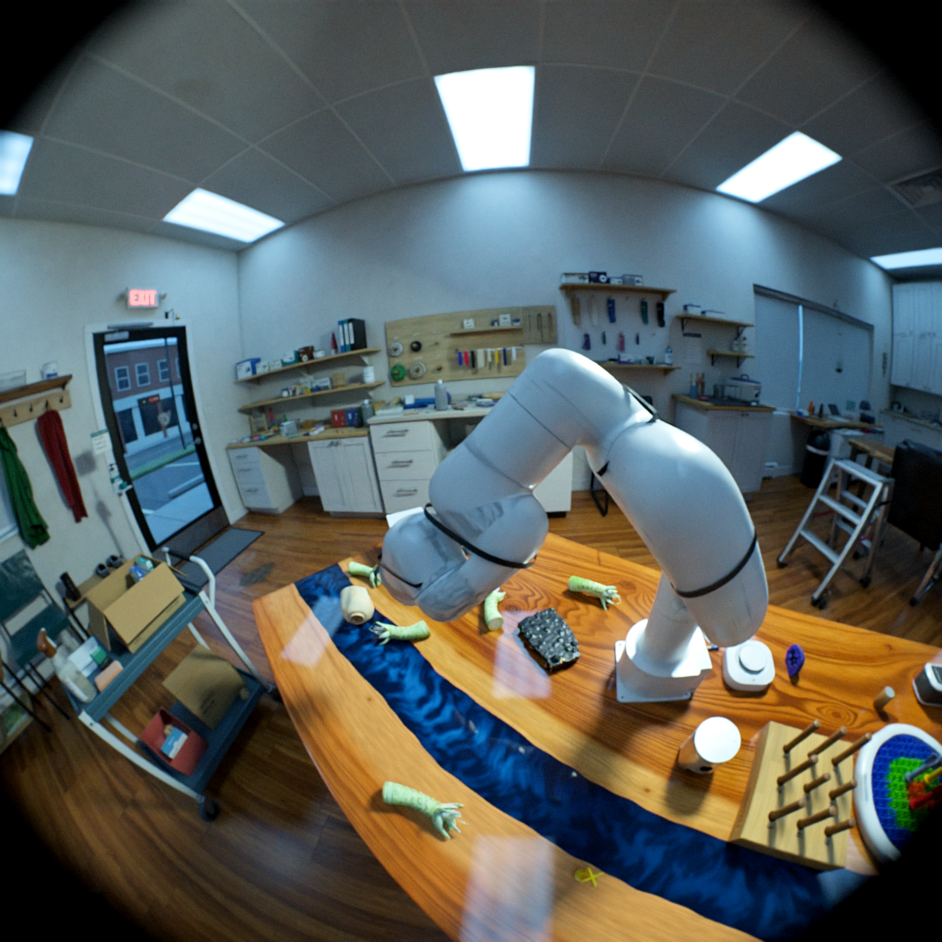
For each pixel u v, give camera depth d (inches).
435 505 11.18
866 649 7.58
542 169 73.06
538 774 10.55
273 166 48.76
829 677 8.15
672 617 12.34
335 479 98.14
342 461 95.19
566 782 9.79
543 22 15.74
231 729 24.28
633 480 7.31
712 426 75.34
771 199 51.11
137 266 46.99
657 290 78.95
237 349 104.53
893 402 64.50
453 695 16.27
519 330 94.48
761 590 6.74
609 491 9.29
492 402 88.61
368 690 16.47
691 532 6.12
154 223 43.58
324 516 106.96
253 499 107.44
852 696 5.79
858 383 73.75
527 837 7.12
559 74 29.50
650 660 13.67
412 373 101.12
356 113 38.81
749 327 80.10
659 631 13.12
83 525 37.97
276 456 110.05
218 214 58.86
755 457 75.94
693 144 42.28
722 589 6.51
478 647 20.13
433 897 4.17
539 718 14.06
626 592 23.30
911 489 22.22
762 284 72.49
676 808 6.46
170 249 57.87
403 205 83.20
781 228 60.22
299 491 124.47
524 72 29.91
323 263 92.89
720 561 6.18
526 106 41.81
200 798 13.18
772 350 83.13
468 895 4.32
